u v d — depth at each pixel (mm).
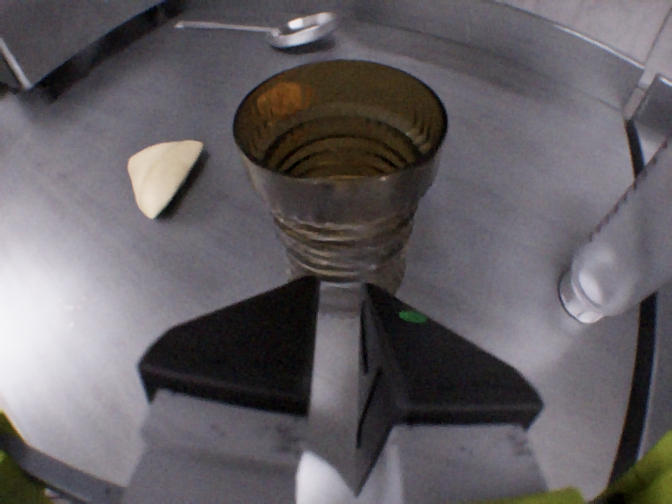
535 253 214
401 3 382
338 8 433
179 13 549
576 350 176
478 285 204
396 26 417
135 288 213
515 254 215
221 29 454
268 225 236
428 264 214
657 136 296
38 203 270
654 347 169
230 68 369
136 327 198
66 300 209
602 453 139
